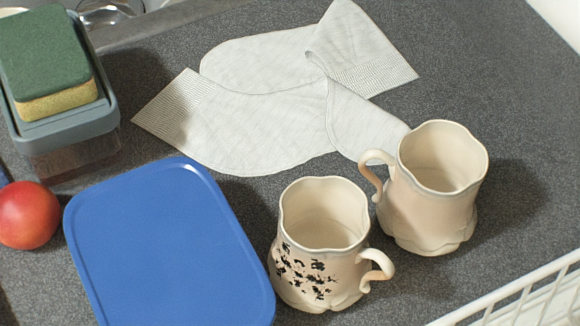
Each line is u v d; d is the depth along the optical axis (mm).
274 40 800
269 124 736
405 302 633
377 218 680
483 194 696
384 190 662
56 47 641
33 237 630
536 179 706
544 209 687
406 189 606
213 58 784
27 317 621
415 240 635
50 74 624
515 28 733
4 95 663
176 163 636
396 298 635
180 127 732
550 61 705
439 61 789
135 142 724
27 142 621
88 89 635
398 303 633
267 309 561
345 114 736
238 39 801
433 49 799
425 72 780
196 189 623
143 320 557
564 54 684
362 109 736
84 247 591
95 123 638
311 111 741
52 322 619
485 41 786
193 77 768
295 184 587
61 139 634
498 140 732
